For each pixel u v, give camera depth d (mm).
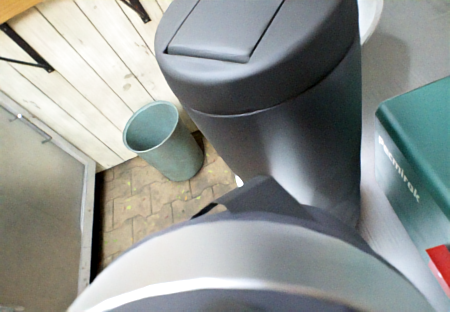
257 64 98
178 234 54
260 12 108
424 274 215
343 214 205
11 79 1183
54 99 1287
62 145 1430
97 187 1636
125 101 1359
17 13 982
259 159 137
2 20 990
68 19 1057
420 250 213
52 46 1116
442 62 291
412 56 306
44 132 1292
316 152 136
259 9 109
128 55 1196
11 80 1186
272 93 104
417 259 221
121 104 1366
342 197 185
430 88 179
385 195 244
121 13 1073
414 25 323
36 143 1304
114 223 1499
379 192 253
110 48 1162
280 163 138
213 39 111
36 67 1167
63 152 1440
